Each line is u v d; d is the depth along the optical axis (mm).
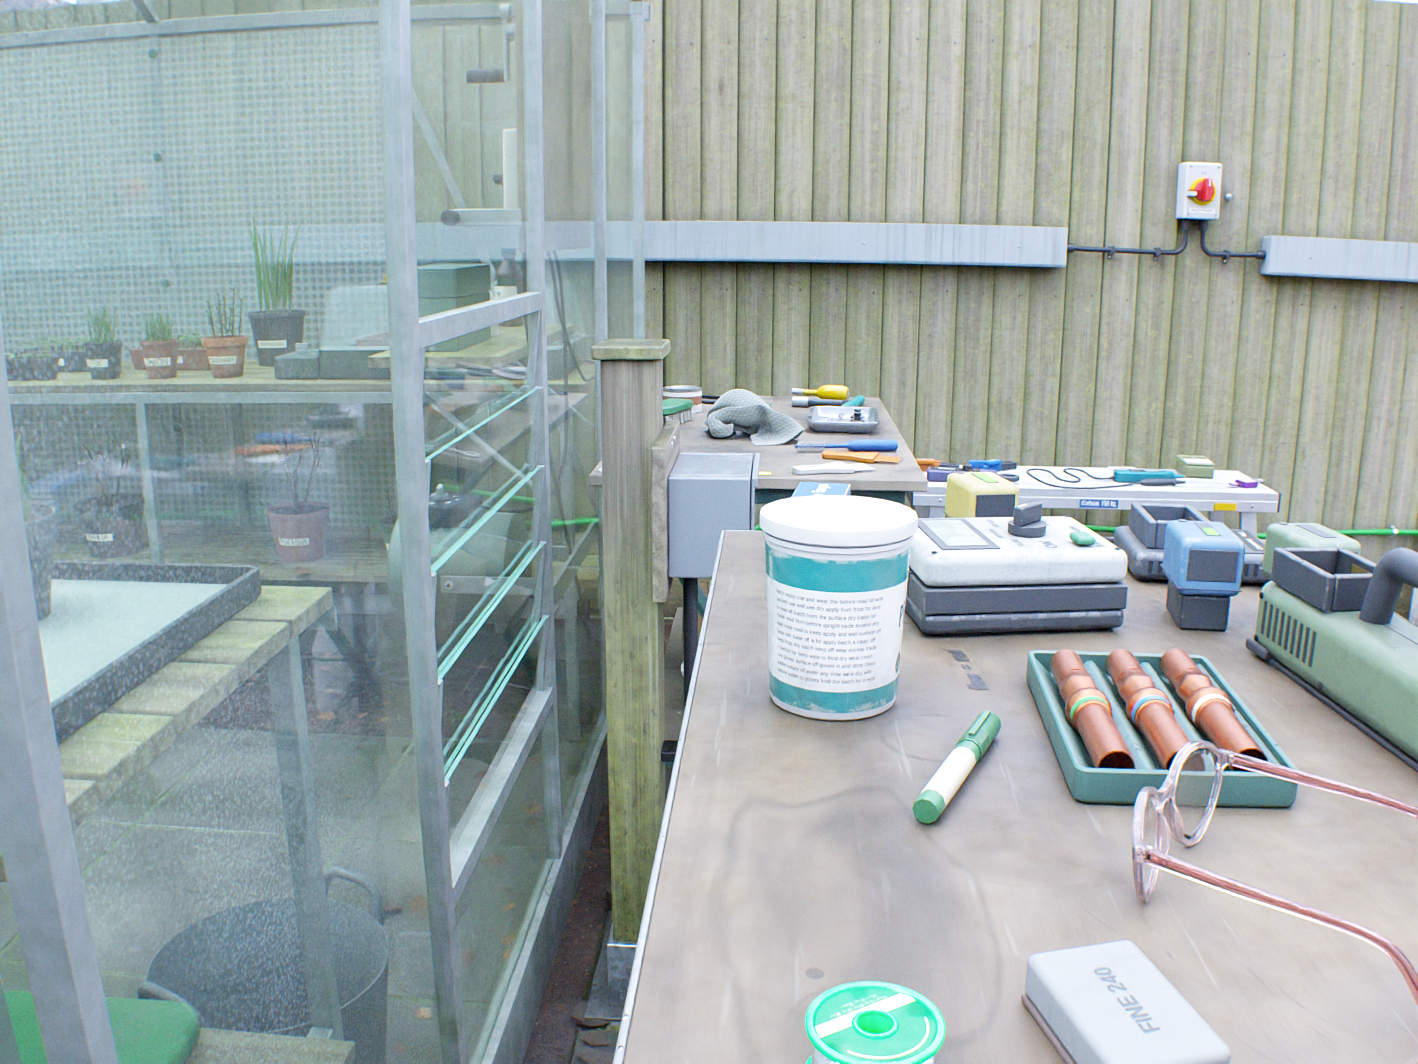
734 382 3358
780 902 562
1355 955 507
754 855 605
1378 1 3023
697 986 496
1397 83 3077
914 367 3326
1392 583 755
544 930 1764
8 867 530
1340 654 769
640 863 1682
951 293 3271
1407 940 516
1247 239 3203
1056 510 3413
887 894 569
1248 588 1070
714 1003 485
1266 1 3044
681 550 1522
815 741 744
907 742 743
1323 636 790
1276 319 3252
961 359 3321
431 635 1180
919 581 945
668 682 2211
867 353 3325
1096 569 932
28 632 513
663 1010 479
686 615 1628
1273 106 3107
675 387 2401
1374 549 3389
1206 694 736
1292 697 811
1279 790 644
